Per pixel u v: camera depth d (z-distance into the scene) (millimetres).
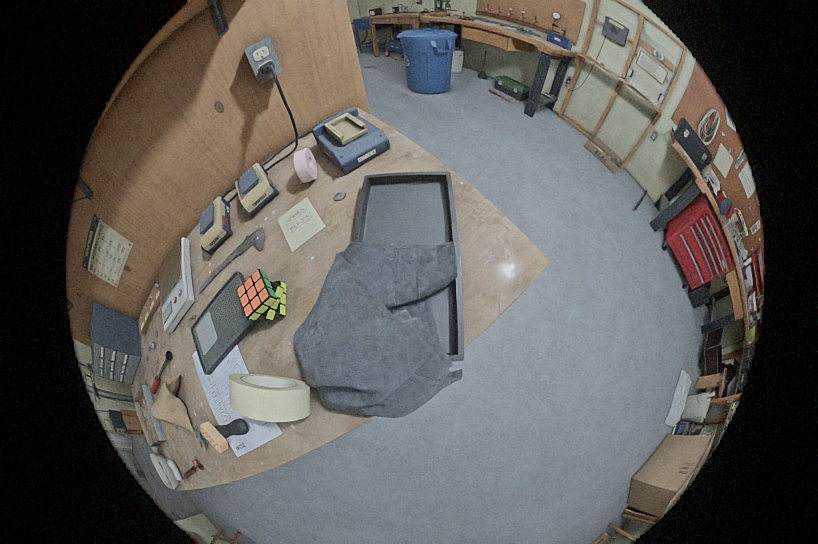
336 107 476
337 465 804
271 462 213
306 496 694
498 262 321
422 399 242
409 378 233
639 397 760
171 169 244
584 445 731
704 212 505
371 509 684
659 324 917
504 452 801
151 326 298
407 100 1834
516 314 1063
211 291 328
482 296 305
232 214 395
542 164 1442
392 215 349
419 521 643
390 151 419
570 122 1685
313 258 339
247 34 149
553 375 929
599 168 1453
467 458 808
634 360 871
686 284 911
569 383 900
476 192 370
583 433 766
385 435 877
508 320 1055
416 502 708
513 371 961
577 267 1132
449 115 1692
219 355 270
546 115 1746
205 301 320
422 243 329
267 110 352
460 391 946
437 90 1823
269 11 128
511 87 1767
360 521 636
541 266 316
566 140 1582
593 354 938
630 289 1047
